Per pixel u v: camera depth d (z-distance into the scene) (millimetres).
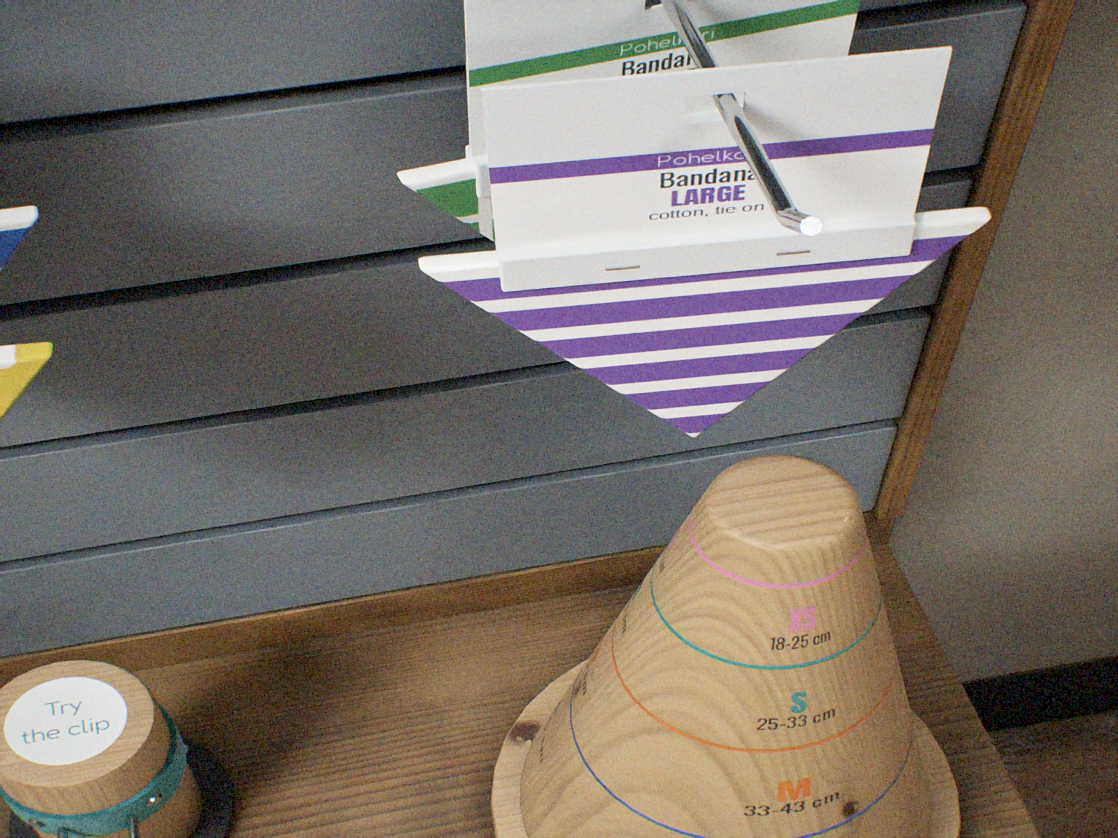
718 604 637
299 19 571
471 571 920
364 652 946
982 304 855
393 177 644
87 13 552
